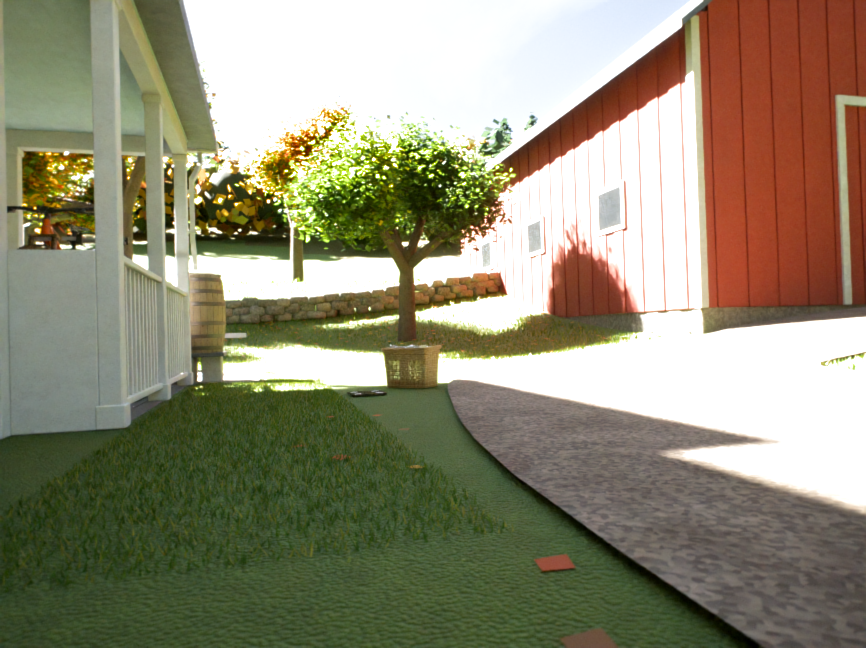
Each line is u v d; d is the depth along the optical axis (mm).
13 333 3004
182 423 3237
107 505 1612
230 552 1274
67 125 5591
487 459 2125
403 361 4980
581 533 1328
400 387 5006
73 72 4502
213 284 6389
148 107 4543
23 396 3009
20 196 5706
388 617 961
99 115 3130
